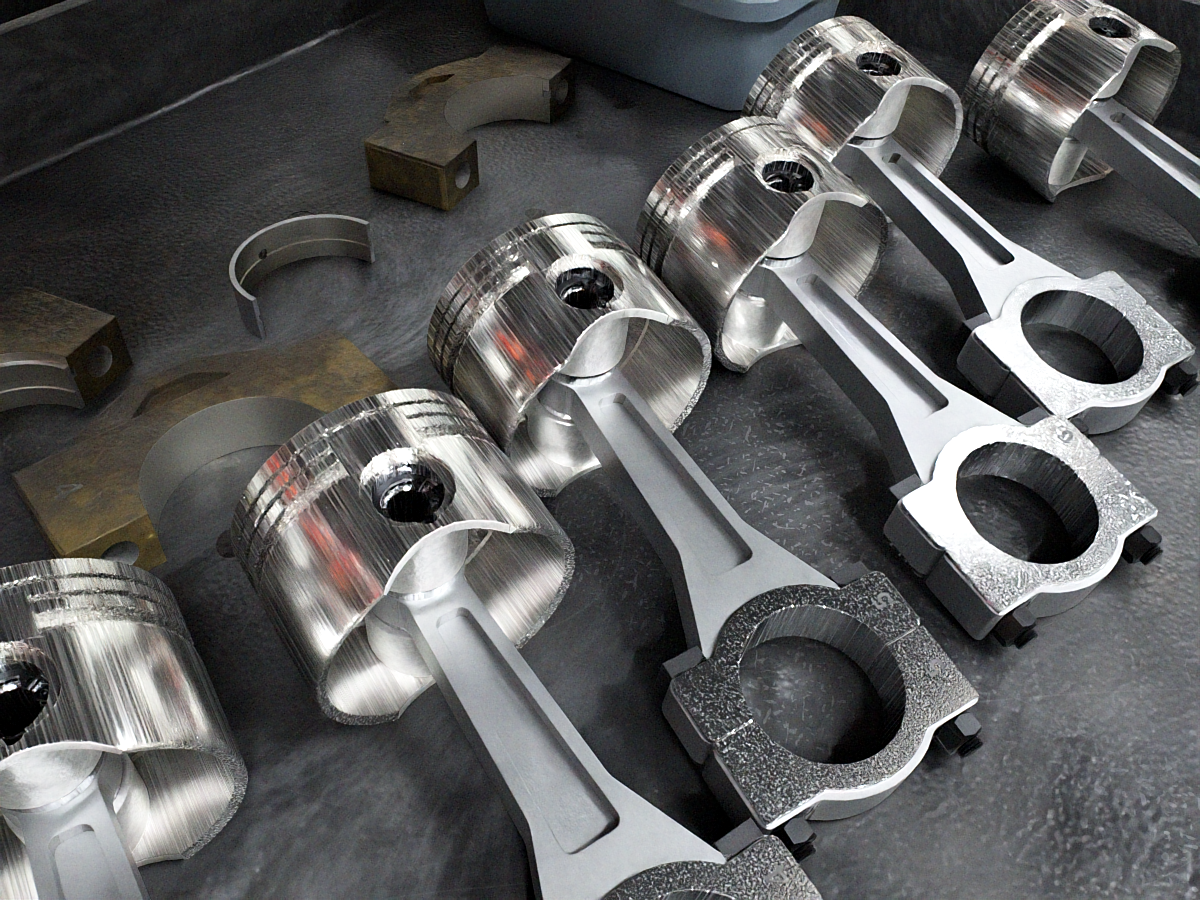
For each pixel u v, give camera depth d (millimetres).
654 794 321
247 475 408
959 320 477
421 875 303
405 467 301
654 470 364
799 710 341
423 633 305
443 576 304
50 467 376
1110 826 316
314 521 291
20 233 514
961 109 485
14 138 537
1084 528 377
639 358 417
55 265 497
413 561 292
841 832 313
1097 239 521
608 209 534
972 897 301
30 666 257
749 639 331
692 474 358
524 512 300
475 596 313
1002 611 344
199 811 301
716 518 355
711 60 580
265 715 337
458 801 318
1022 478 396
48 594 266
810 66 475
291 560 293
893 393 400
